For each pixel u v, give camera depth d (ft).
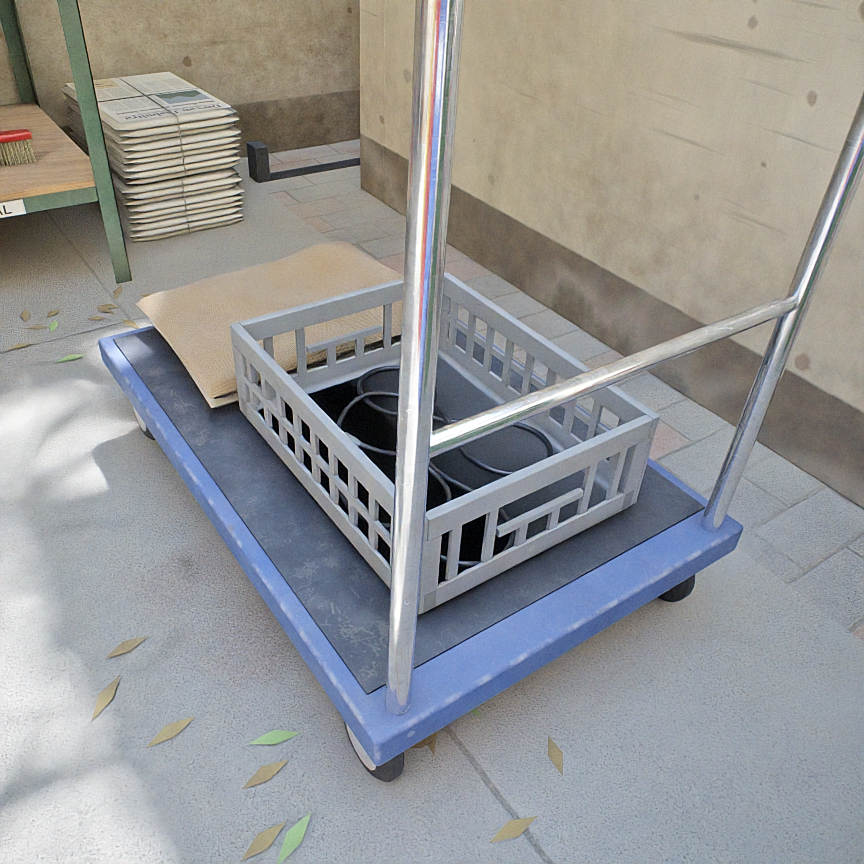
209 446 3.529
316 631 2.776
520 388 4.024
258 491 3.314
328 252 4.636
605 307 5.380
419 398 1.763
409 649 2.331
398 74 6.472
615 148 4.876
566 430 3.513
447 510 2.565
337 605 2.860
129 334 4.250
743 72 4.042
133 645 3.324
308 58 7.895
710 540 3.240
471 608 2.882
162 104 6.221
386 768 2.762
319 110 8.253
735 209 4.329
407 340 1.683
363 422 3.663
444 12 1.287
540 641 2.793
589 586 3.009
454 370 4.050
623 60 4.621
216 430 3.622
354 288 4.338
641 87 4.578
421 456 1.873
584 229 5.310
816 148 3.860
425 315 1.633
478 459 3.495
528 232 5.781
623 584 3.026
